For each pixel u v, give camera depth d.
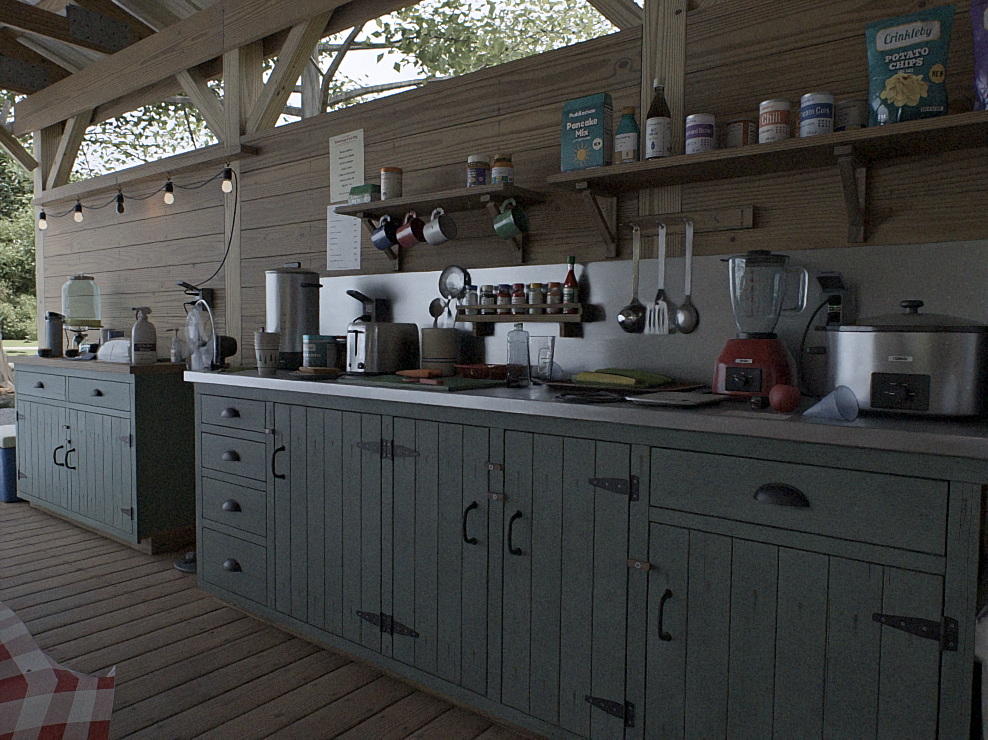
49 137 4.937
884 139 1.583
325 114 3.054
